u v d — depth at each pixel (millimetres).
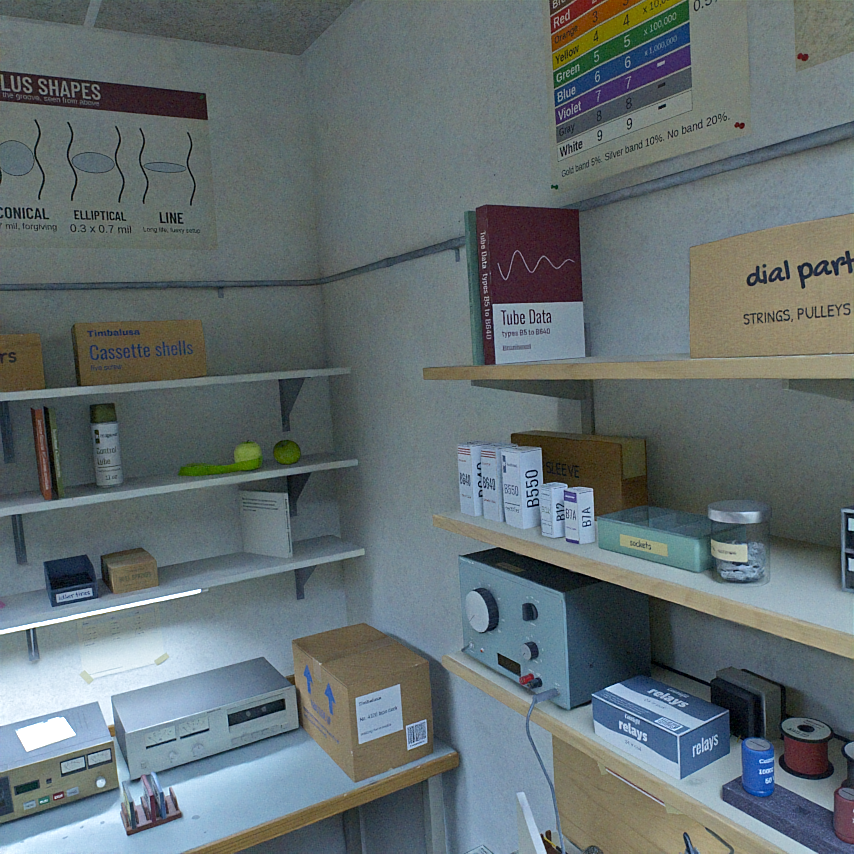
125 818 1618
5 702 1955
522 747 1660
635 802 1325
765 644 1094
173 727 1860
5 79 1882
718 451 1131
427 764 1823
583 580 1145
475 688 1806
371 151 1971
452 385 1752
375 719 1777
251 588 2280
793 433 1021
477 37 1531
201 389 2174
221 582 1969
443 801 2008
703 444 1154
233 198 2193
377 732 1781
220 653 2241
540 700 1100
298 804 1688
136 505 2099
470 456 1297
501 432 1605
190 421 2163
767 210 1019
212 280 2174
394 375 1992
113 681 2090
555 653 1120
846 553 811
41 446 1761
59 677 2019
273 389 2284
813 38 935
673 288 1171
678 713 980
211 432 2195
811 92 947
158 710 1912
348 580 2404
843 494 969
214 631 2228
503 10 1451
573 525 1081
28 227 1925
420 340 1856
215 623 2229
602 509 1197
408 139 1805
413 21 1731
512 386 1269
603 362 940
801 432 1011
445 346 1760
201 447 2183
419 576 1990
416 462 1939
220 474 2013
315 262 2331
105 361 1818
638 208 1215
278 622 2329
